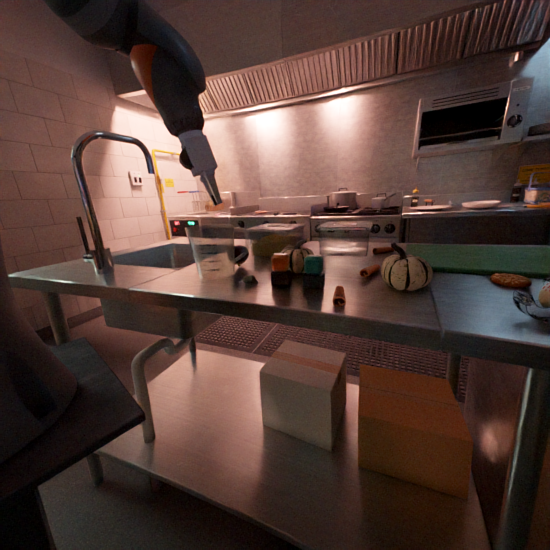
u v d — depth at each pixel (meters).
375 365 1.772
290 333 2.207
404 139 2.772
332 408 0.956
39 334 2.344
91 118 2.610
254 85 2.951
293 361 1.084
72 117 2.475
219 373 1.420
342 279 0.691
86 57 2.568
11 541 0.409
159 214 3.322
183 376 1.418
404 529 0.782
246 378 1.369
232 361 1.510
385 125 2.802
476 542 0.756
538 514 0.590
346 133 2.953
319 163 3.139
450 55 2.375
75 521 1.063
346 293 0.597
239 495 0.873
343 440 1.027
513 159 2.519
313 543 0.759
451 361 1.056
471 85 2.497
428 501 0.843
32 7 2.229
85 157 2.572
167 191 3.411
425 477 0.868
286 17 1.984
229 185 3.668
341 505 0.836
